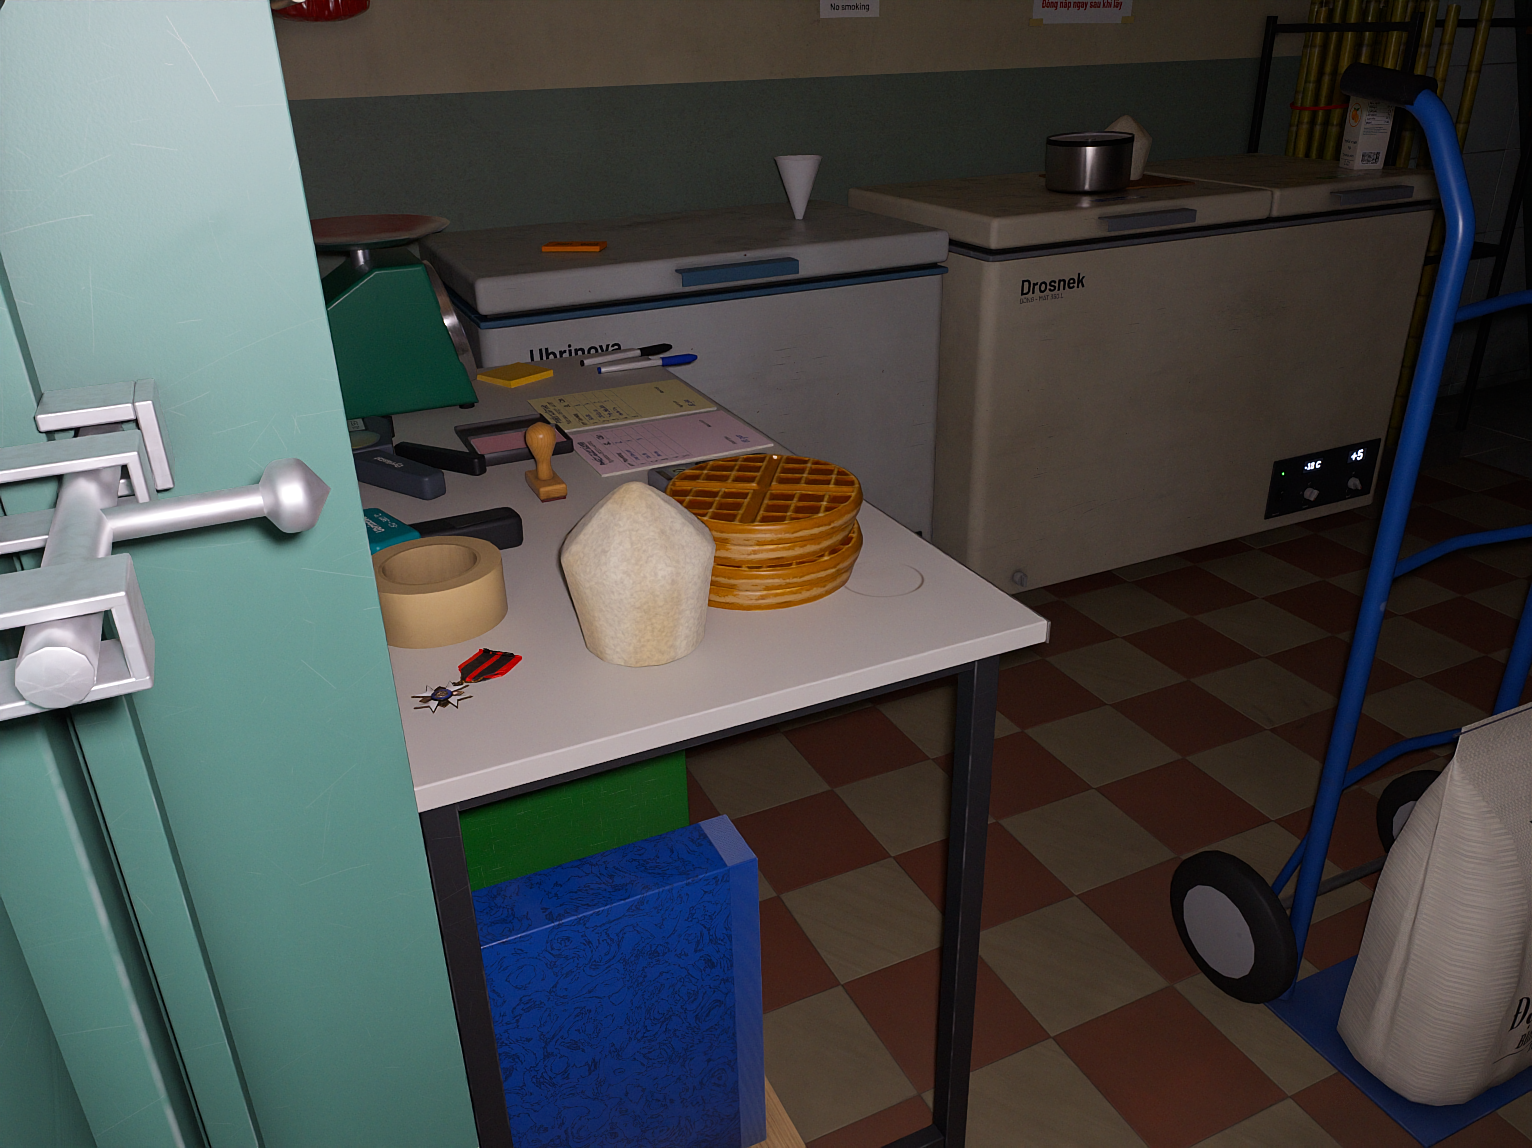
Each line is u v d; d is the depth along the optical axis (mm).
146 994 462
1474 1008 1293
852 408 2229
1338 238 2556
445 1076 571
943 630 923
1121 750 2088
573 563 853
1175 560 2816
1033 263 2233
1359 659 1312
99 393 383
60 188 368
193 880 476
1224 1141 1357
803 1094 1431
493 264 1951
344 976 524
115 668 263
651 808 1293
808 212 2415
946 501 2502
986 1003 1557
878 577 1015
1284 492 2792
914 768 2052
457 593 907
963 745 995
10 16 347
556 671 878
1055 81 2855
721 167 2575
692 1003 1058
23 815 395
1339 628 2484
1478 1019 1299
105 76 362
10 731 382
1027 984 1586
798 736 2154
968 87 2760
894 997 1570
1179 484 2633
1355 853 1817
